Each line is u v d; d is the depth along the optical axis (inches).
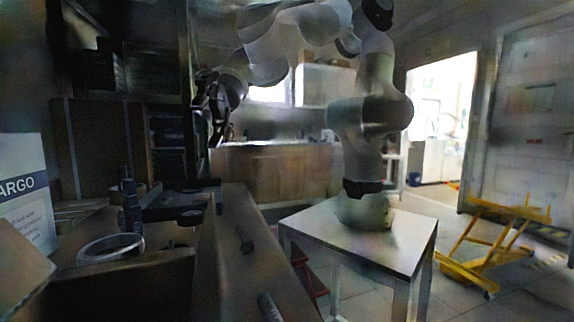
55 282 7.83
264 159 115.36
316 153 126.03
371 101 22.77
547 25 83.42
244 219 20.49
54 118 24.13
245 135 119.09
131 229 16.10
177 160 34.31
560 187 82.13
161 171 34.02
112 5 31.56
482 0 101.12
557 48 81.33
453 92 274.66
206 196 25.92
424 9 121.44
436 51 122.53
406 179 167.15
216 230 6.31
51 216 14.68
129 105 26.45
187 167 33.35
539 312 49.85
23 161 12.64
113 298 9.23
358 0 113.58
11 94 21.11
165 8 32.23
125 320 9.34
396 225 25.30
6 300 6.42
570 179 79.60
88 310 8.93
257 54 19.80
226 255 14.55
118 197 23.77
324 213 28.85
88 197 26.23
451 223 98.36
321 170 128.81
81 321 8.89
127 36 41.95
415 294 55.10
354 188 24.30
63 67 26.76
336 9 24.28
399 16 128.97
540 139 86.54
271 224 95.59
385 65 24.83
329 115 25.34
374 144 158.16
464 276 56.64
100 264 8.82
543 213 86.55
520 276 62.33
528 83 89.22
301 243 23.93
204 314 4.79
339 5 24.66
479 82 103.61
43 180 14.14
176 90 33.13
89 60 30.04
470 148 108.42
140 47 30.87
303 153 123.05
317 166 127.46
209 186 31.88
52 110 23.98
